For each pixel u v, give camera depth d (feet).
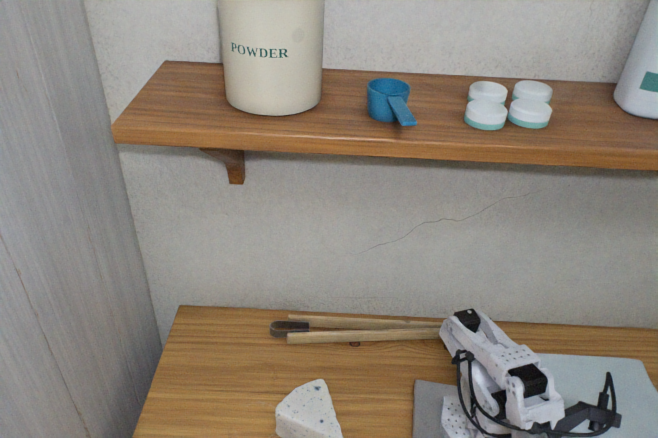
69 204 2.072
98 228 2.349
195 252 2.916
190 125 1.748
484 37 2.154
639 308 3.076
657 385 2.817
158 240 2.871
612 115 1.961
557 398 1.954
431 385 2.687
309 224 2.772
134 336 2.879
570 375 2.807
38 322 1.891
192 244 2.881
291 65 1.732
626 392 2.733
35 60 1.784
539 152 1.735
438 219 2.726
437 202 2.661
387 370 2.824
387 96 1.759
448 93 2.071
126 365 2.781
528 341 3.033
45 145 1.874
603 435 2.515
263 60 1.706
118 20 2.157
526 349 2.045
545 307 3.094
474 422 2.151
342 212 2.717
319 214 2.730
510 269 2.921
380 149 1.747
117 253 2.581
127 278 2.731
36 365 1.889
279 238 2.836
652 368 2.909
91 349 2.341
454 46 2.180
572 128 1.853
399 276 2.979
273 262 2.943
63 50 1.965
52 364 2.003
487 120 1.790
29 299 1.827
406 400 2.688
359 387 2.728
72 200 2.095
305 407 2.367
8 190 1.669
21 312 1.777
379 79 1.869
